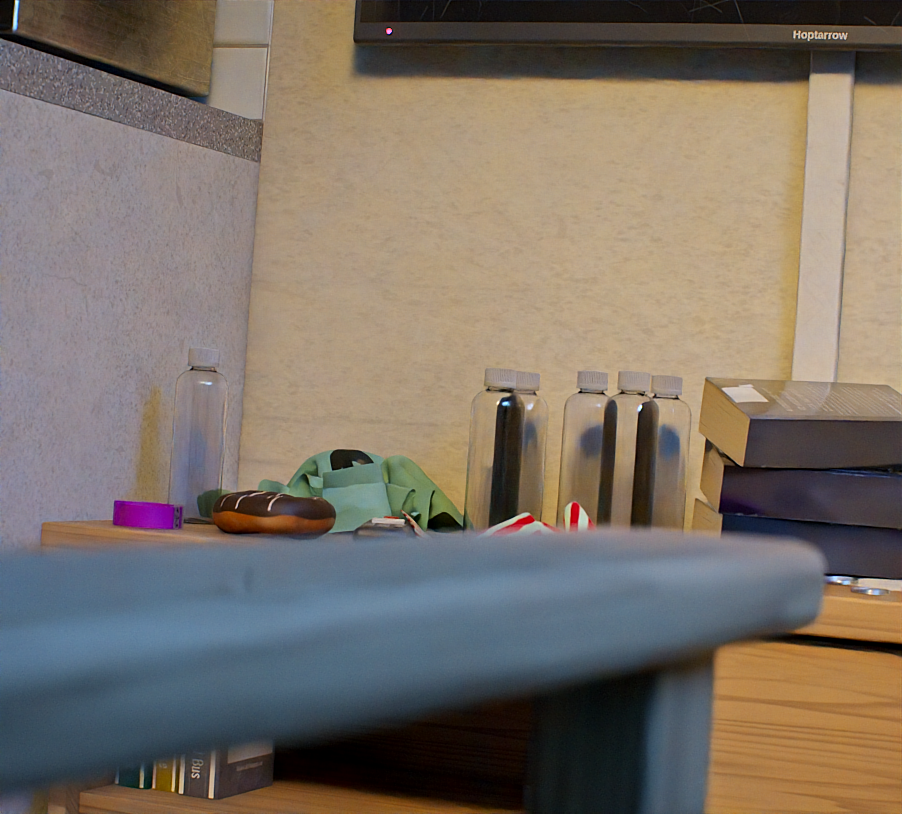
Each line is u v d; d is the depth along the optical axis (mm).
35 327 1898
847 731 1634
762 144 2080
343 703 345
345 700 346
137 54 2054
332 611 343
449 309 2190
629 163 2127
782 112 2074
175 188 2108
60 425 1946
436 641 375
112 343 2019
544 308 2154
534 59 2165
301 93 2255
